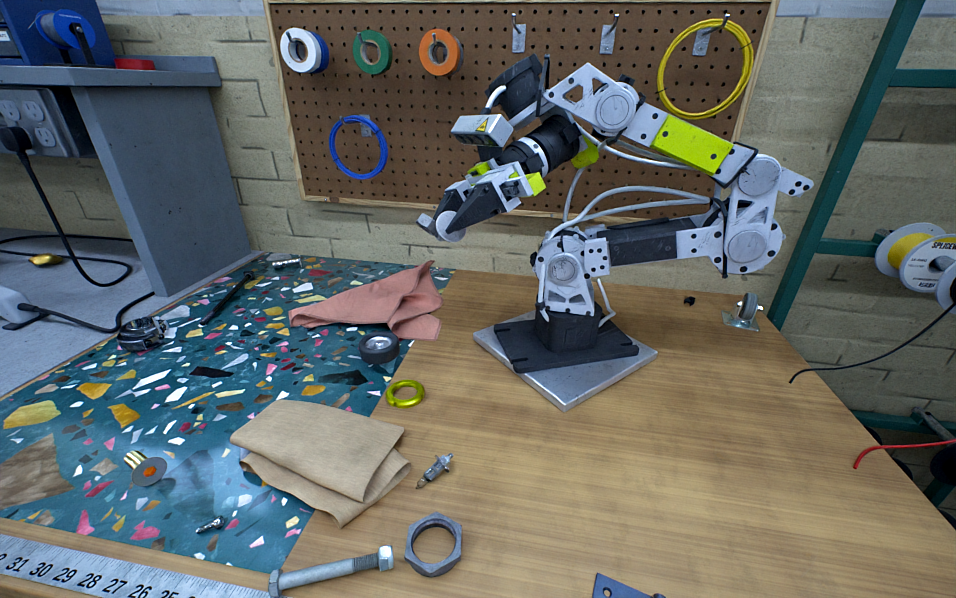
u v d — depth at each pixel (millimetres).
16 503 413
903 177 732
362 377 602
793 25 660
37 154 678
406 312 750
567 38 696
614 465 473
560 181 836
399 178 862
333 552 378
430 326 729
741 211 498
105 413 526
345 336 698
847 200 764
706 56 675
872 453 498
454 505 423
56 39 668
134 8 818
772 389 601
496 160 496
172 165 786
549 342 623
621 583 358
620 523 410
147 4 810
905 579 369
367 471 422
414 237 951
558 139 510
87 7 755
